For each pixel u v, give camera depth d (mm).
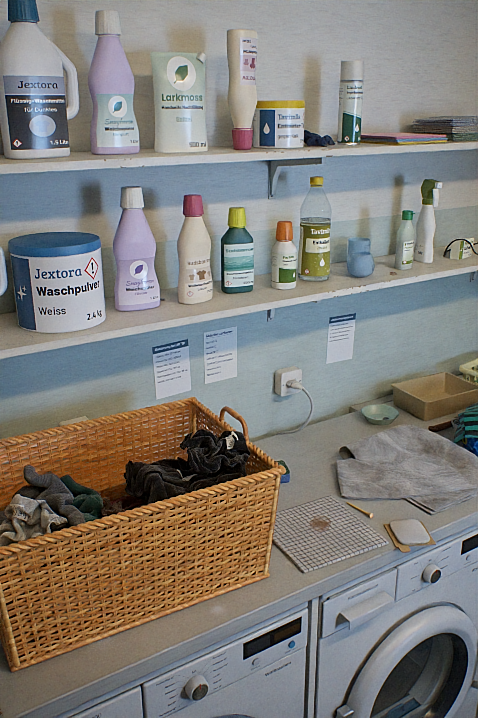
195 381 1891
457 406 2179
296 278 1855
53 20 1434
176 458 1671
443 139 1827
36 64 1282
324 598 1475
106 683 1193
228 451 1406
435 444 1895
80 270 1397
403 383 2253
